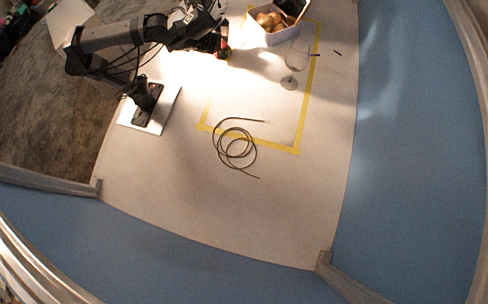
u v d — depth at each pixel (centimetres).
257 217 70.5
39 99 165.4
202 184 73.0
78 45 36.7
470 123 22.1
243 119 78.6
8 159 147.7
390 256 35.6
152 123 77.2
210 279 37.5
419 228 30.0
